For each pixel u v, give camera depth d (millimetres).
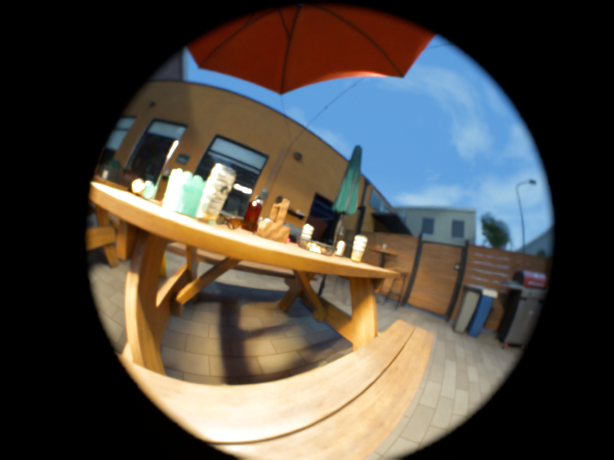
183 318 474
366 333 559
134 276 75
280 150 2589
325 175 3438
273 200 2695
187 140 1269
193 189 264
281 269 1333
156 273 169
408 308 2134
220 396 70
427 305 1847
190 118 1097
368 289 647
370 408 110
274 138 2439
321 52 319
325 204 6844
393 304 2313
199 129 1356
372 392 164
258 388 136
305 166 3039
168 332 281
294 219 3055
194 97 871
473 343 518
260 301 1276
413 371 217
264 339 728
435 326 1263
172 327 337
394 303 2393
